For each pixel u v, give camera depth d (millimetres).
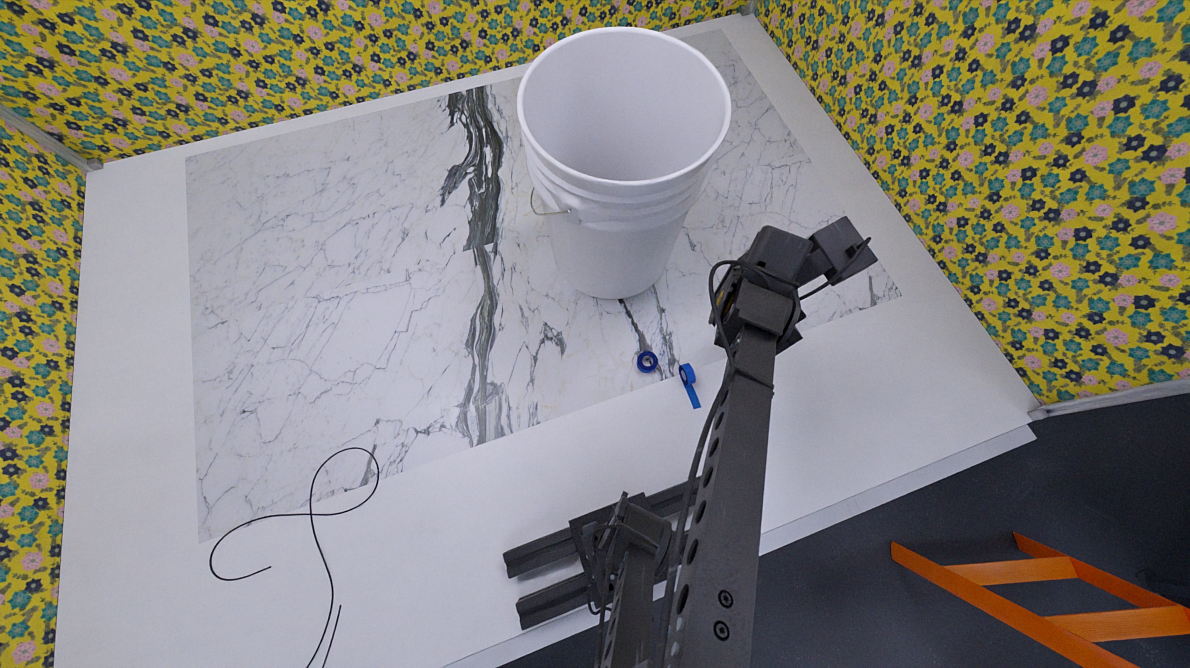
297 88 980
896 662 1381
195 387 800
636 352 834
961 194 823
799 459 767
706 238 929
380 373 813
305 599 681
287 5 840
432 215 942
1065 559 1326
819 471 760
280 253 903
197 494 734
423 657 656
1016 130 709
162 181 966
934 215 886
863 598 1443
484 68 1088
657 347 838
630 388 808
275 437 769
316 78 975
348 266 894
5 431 683
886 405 803
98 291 868
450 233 926
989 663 1383
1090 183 643
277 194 957
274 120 1026
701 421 789
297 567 697
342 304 863
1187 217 564
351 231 925
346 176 976
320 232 923
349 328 845
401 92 1070
